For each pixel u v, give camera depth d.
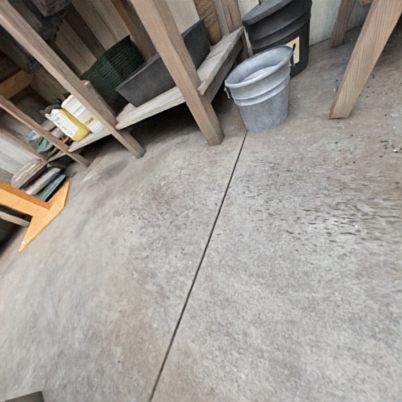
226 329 0.269
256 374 0.220
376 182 0.275
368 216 0.255
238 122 0.596
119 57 0.786
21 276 0.841
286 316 0.240
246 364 0.232
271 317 0.248
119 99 0.937
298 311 0.236
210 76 0.467
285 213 0.329
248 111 0.458
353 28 0.571
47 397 0.361
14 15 0.449
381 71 0.400
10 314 0.669
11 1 0.635
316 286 0.242
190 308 0.318
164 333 0.315
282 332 0.232
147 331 0.333
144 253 0.467
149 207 0.580
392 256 0.217
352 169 0.307
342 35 0.530
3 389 0.447
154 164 0.750
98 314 0.426
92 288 0.496
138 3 0.308
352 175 0.302
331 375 0.188
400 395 0.157
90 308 0.453
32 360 0.453
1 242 1.585
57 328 0.475
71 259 0.662
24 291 0.725
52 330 0.482
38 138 1.486
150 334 0.326
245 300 0.279
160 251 0.441
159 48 0.369
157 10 0.309
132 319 0.367
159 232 0.484
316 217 0.295
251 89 0.394
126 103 0.952
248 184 0.417
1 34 0.805
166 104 0.523
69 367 0.378
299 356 0.210
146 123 1.214
